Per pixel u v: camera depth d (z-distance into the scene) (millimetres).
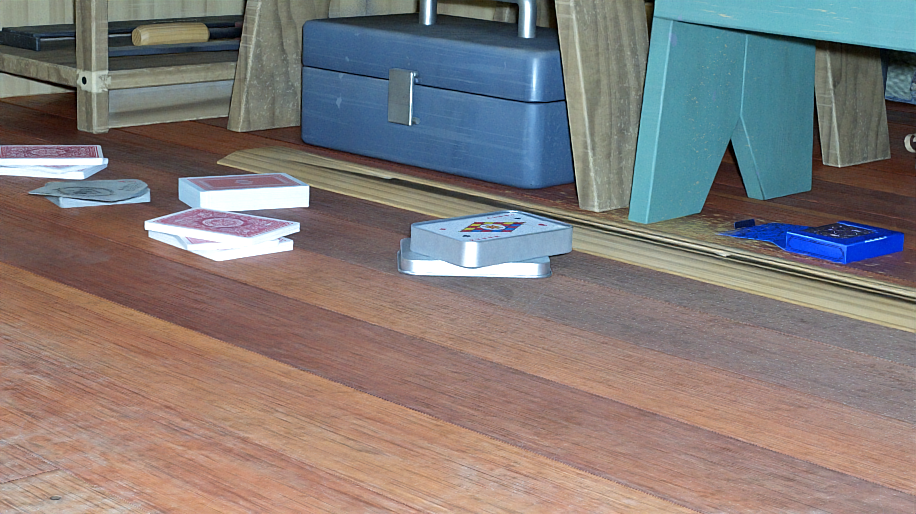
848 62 1610
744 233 1296
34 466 771
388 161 1543
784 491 776
